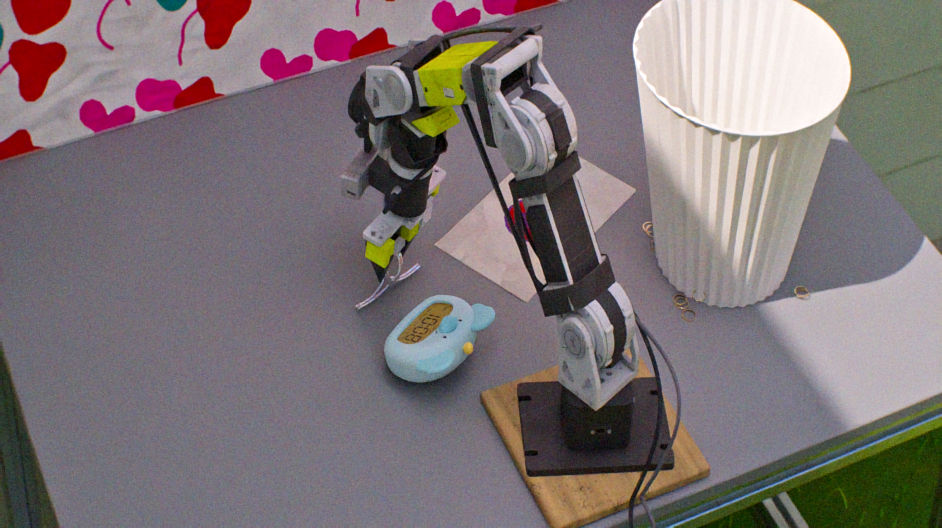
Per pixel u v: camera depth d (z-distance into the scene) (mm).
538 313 2468
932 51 3477
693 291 2477
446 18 2872
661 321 2463
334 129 2721
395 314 2460
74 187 2619
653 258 2547
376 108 2328
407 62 2275
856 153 2716
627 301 2218
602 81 2816
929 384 2393
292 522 2212
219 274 2504
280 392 2358
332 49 2809
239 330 2432
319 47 2797
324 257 2532
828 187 2661
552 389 2341
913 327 2466
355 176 2375
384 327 2443
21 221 2567
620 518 2229
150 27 2654
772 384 2388
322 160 2672
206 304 2464
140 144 2688
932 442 3513
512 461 2288
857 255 2562
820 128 2324
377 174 2394
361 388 2366
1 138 2634
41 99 2632
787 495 3101
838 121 3457
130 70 2674
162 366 2383
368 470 2272
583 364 2215
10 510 2889
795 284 2518
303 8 2751
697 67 2533
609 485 2247
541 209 2180
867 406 2364
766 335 2449
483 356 2411
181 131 2710
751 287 2468
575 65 2842
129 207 2593
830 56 2437
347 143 2700
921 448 3493
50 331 2421
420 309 2401
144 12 2638
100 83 2662
